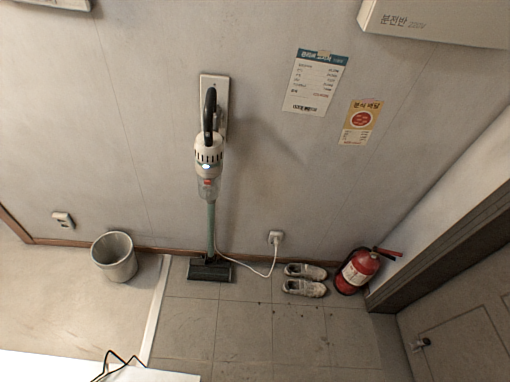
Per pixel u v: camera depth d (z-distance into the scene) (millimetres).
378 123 1001
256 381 1397
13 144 1115
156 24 772
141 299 1577
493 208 939
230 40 800
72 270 1633
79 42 814
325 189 1276
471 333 1168
